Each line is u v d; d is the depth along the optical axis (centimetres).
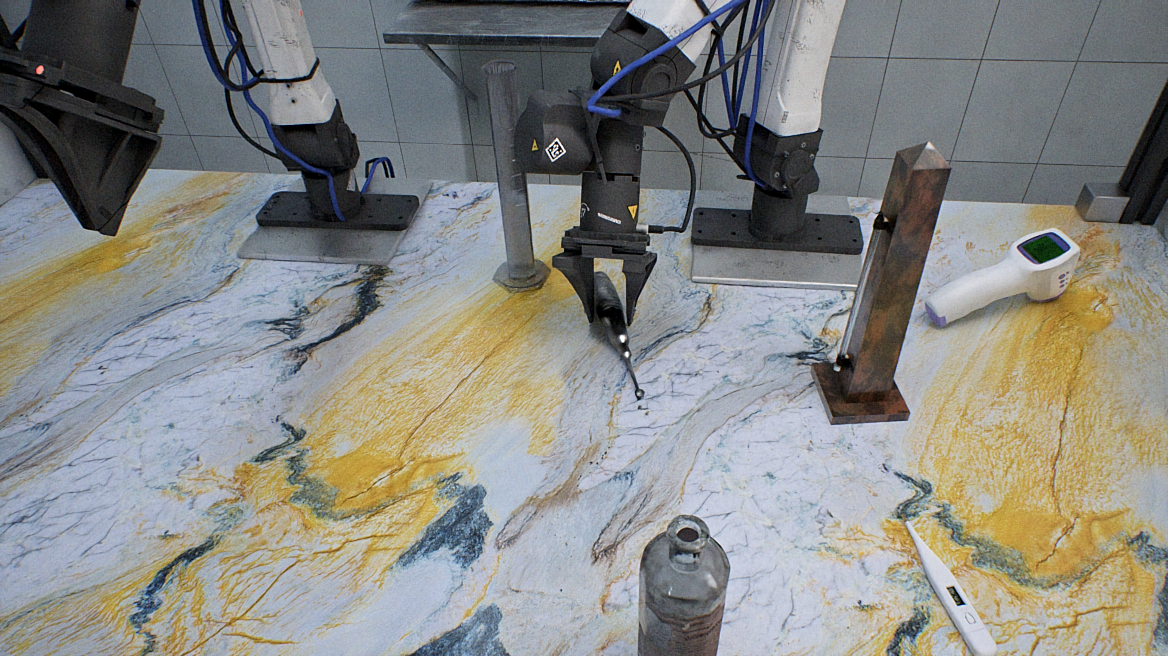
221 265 94.7
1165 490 65.4
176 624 59.1
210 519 66.4
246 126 209.9
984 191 194.1
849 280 87.0
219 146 215.2
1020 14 166.3
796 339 81.1
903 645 56.0
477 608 59.3
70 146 50.2
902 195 58.6
